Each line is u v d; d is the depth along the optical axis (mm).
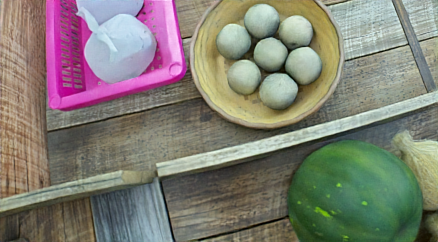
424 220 623
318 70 724
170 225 533
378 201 430
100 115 689
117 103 704
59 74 625
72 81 662
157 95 724
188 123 710
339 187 440
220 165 544
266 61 715
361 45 825
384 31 845
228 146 702
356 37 831
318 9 782
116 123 687
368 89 785
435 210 582
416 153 582
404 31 849
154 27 783
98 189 464
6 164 527
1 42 593
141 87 632
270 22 743
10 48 614
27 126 604
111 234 517
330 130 564
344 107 763
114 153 662
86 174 636
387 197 436
